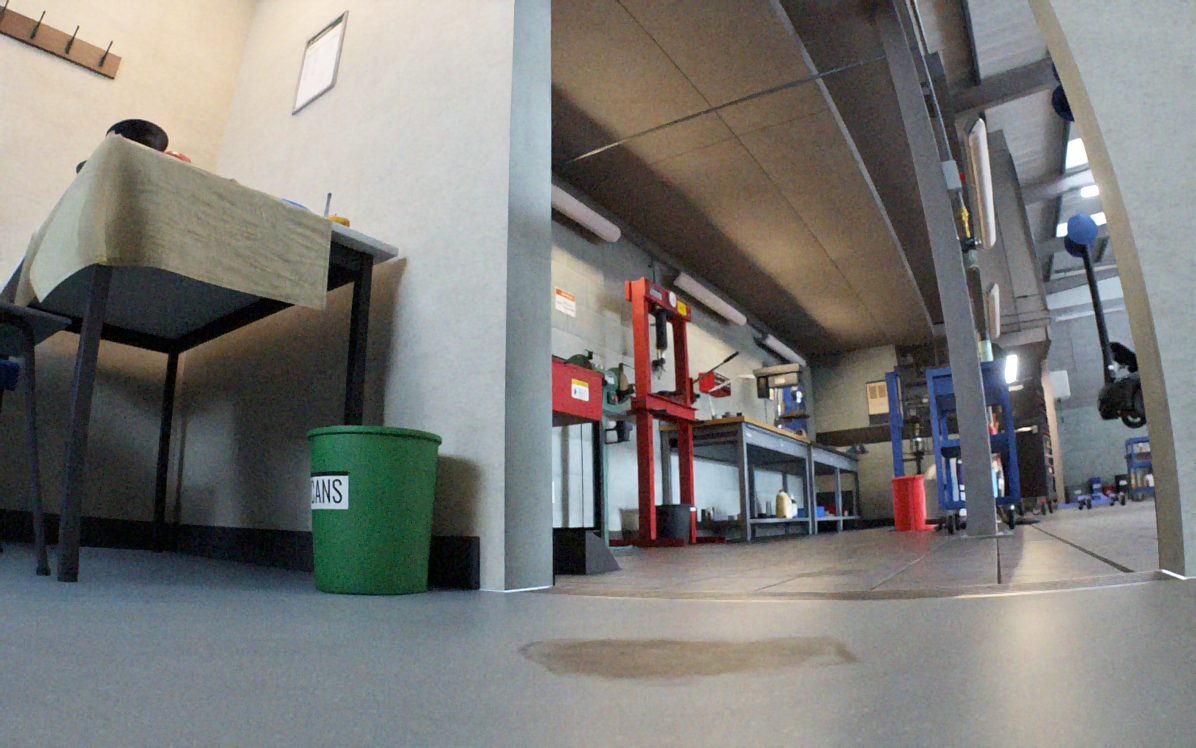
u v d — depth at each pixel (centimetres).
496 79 145.8
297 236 126.0
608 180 451.9
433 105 158.1
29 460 92.2
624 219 511.1
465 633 67.9
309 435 112.9
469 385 132.2
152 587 92.3
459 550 125.1
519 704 39.0
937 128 394.9
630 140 402.5
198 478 198.8
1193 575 57.8
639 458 424.4
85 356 93.0
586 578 149.7
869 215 492.9
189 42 231.1
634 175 445.0
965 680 36.3
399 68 171.6
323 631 65.0
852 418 875.0
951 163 260.2
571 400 320.0
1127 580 66.6
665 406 445.8
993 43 723.1
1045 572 89.5
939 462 315.0
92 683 34.3
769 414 739.7
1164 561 68.0
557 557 166.3
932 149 265.3
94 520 185.2
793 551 254.8
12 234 172.6
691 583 127.9
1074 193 1108.8
